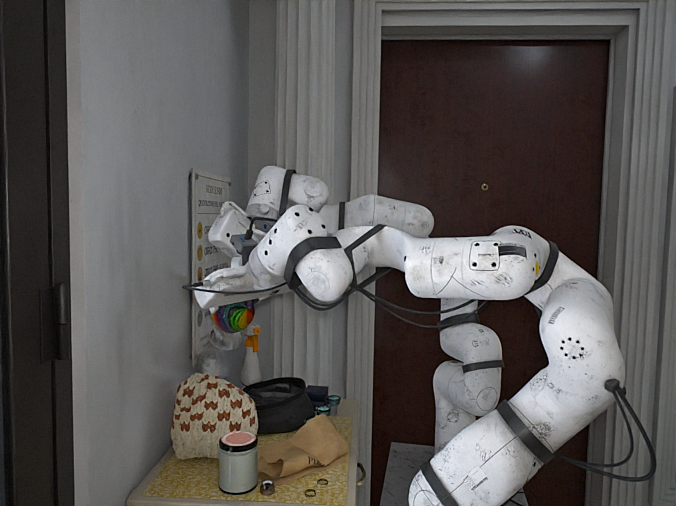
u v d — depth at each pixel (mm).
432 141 1957
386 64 1947
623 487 1865
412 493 705
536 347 1989
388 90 1954
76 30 767
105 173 850
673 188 1773
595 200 1937
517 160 1944
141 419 1011
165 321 1123
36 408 721
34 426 717
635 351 1825
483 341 1096
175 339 1186
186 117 1226
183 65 1199
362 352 1887
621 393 577
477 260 641
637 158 1788
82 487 818
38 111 711
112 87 867
